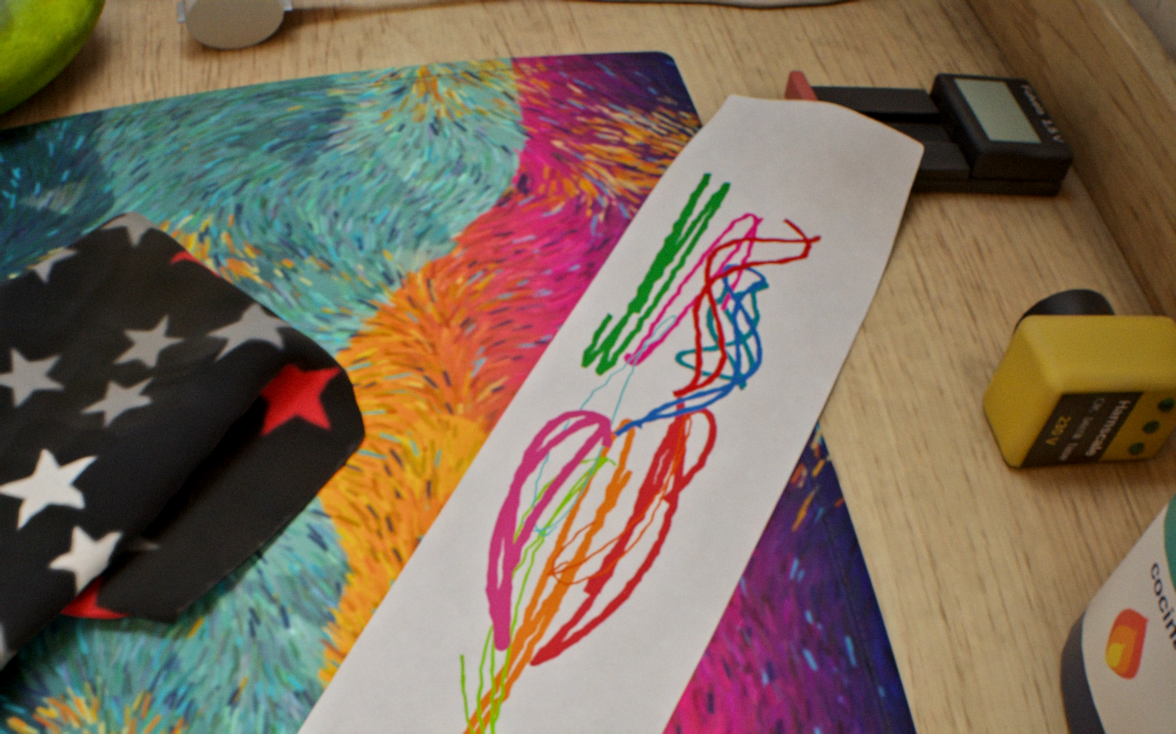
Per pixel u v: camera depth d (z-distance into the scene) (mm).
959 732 339
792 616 349
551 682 340
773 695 340
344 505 362
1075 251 413
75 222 408
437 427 373
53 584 329
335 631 347
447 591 351
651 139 423
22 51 396
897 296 400
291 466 366
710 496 363
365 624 347
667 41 452
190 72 444
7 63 395
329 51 448
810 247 406
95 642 345
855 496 368
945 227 414
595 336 386
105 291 385
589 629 346
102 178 417
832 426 378
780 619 348
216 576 345
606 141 423
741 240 403
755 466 367
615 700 338
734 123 425
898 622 352
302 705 338
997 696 343
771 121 417
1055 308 354
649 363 382
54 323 380
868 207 403
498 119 427
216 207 409
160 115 430
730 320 389
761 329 388
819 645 345
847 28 461
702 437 371
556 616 348
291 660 343
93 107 437
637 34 453
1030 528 365
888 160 400
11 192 416
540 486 364
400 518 360
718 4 464
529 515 360
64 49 409
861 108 420
